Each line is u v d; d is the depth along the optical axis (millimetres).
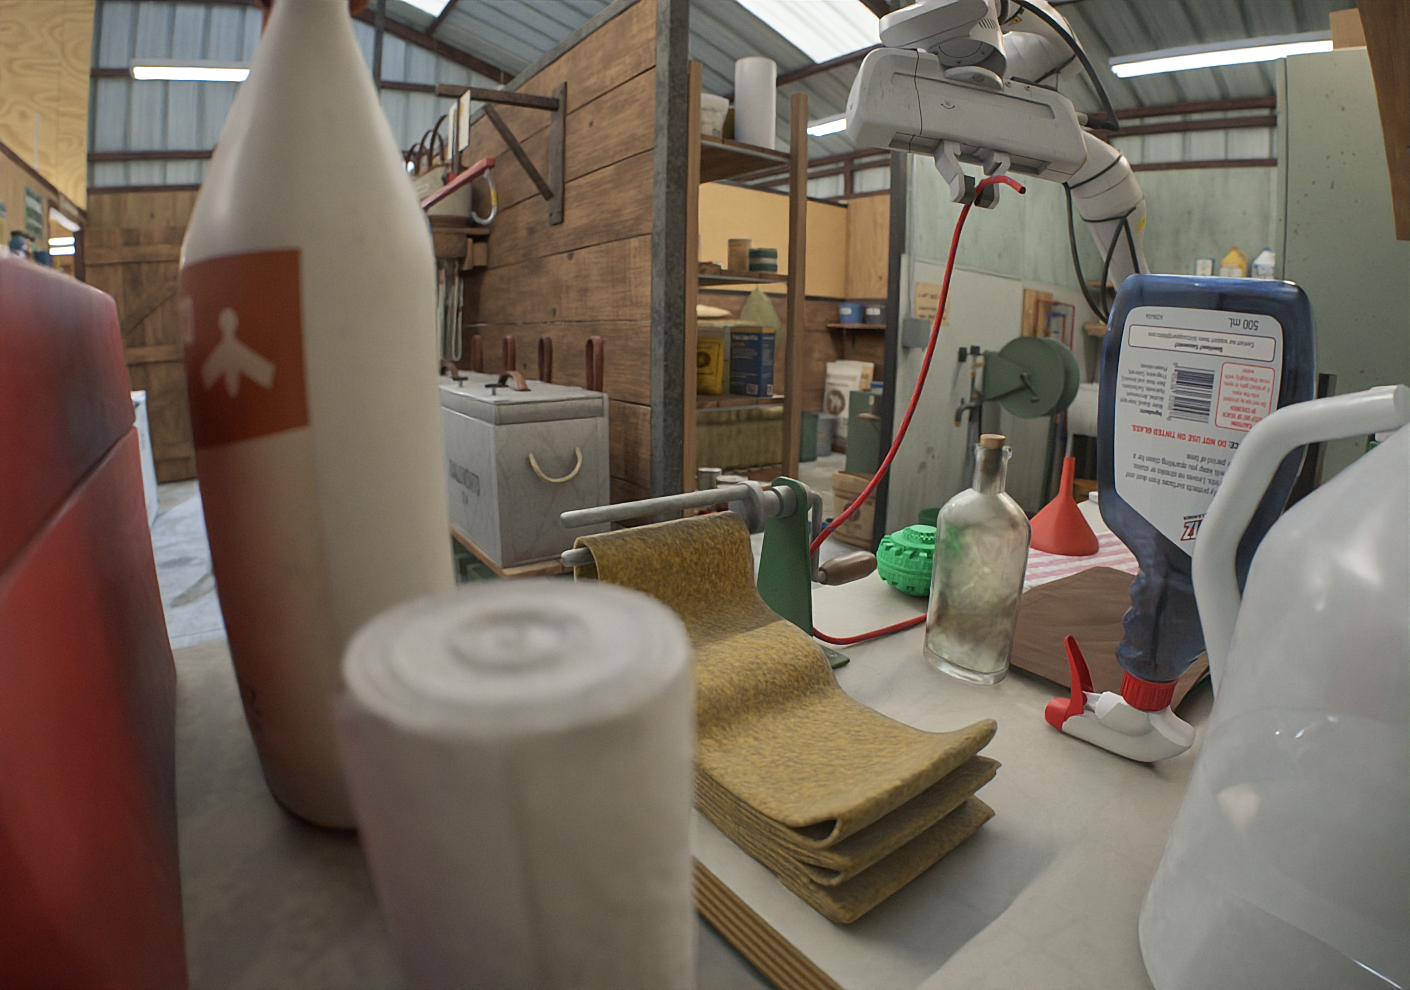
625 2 1635
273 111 133
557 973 85
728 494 449
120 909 81
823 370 6544
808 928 260
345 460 147
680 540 420
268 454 138
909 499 3512
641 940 91
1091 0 3212
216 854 150
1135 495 339
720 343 2000
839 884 270
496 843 76
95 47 3871
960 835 300
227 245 128
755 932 274
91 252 4104
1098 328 4313
